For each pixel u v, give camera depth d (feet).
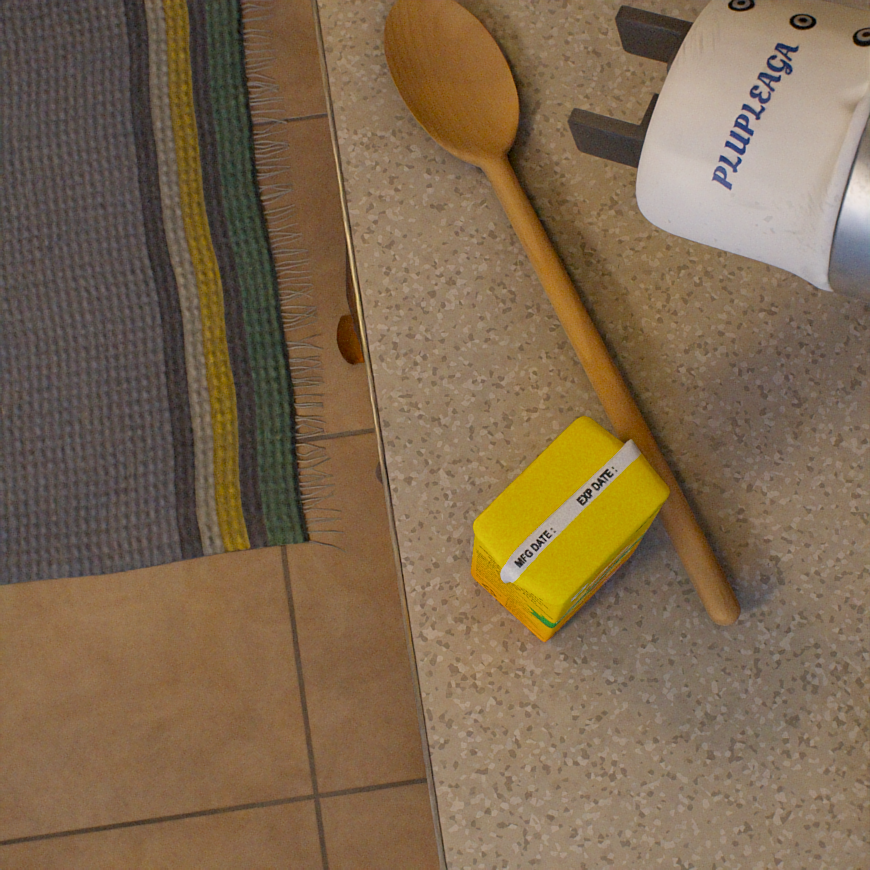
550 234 2.223
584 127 1.475
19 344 5.119
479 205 2.233
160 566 4.964
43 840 4.762
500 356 2.179
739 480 2.137
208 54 5.370
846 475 2.139
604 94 2.275
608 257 2.214
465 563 2.109
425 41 2.274
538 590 1.759
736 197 1.392
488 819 2.029
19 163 5.273
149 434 5.047
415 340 2.185
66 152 5.283
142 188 5.252
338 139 2.258
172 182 5.257
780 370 2.175
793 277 2.208
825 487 2.135
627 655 2.080
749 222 1.398
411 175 2.244
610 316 2.193
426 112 2.232
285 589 4.947
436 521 2.123
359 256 2.214
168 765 4.816
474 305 2.197
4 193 5.247
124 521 4.979
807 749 2.051
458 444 2.149
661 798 2.036
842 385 2.170
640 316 2.193
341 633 4.914
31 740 4.833
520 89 2.276
